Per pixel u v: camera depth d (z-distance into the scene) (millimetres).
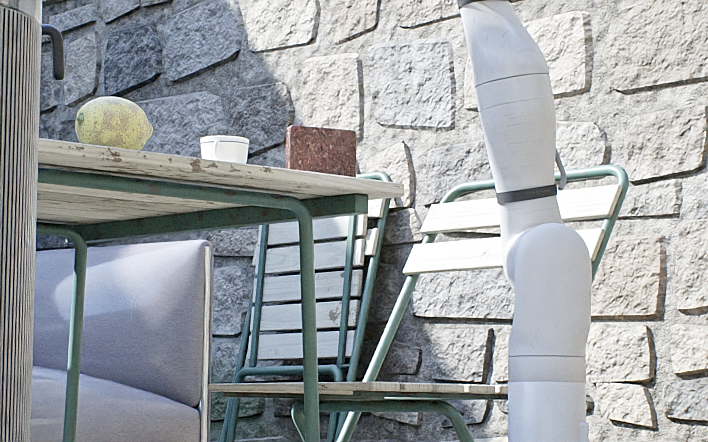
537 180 2369
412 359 3895
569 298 2301
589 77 3578
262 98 4364
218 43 4512
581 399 2305
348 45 4150
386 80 4027
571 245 2306
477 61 2357
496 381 3715
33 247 1472
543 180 2373
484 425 3732
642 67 3467
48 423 3200
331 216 2594
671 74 3414
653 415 3394
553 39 3649
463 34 3863
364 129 4086
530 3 3719
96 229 2970
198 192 2438
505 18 2373
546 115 2341
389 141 4019
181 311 3456
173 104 4645
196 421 3439
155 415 3370
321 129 2602
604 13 3564
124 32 4838
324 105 4181
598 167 3040
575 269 2305
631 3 3512
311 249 2551
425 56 3937
